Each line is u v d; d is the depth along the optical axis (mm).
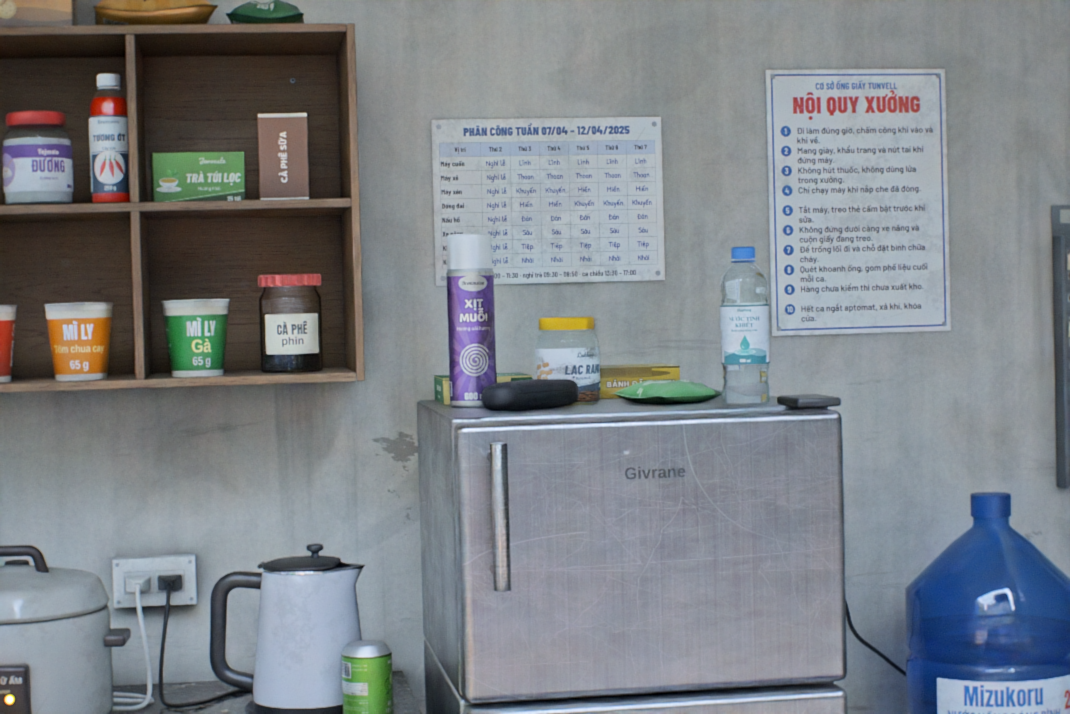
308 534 2988
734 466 2481
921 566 3142
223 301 2771
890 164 3113
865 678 3132
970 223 3139
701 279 3073
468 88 3008
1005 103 3143
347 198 2728
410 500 3011
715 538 2480
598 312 3049
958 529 3150
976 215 3140
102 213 2718
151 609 2954
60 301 2918
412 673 3019
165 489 2953
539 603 2447
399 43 2990
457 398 2701
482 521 2433
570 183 3034
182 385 2697
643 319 3060
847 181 3102
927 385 3135
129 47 2677
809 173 3092
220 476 2965
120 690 2910
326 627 2609
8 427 2915
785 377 3098
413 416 3008
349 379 2732
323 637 2606
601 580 2459
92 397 2933
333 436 2990
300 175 2768
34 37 2680
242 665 2978
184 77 2937
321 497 2990
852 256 3107
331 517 2993
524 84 3022
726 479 2480
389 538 3008
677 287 3067
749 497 2485
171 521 2956
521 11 3018
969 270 3141
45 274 2913
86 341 2729
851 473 3119
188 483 2958
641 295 3059
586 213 3039
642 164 3050
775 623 2495
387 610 3010
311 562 2630
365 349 2994
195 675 2967
